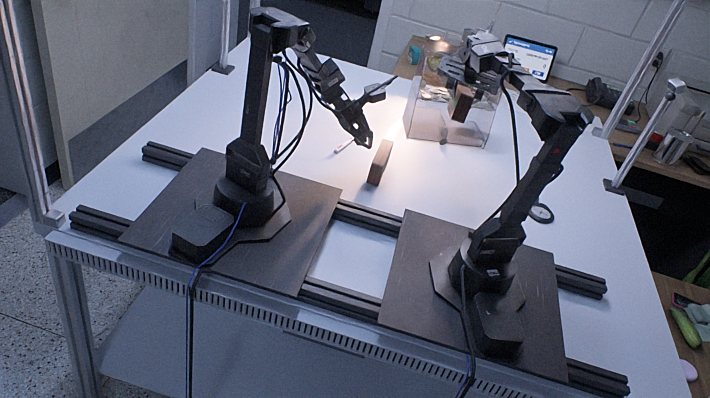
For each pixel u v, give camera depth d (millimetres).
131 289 2047
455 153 1679
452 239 1269
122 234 1076
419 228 1277
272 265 1090
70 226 1116
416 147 1661
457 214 1429
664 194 2808
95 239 1112
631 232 1526
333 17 4789
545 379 1058
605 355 1139
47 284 1990
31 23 2005
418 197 1455
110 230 1095
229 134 1514
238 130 1539
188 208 1174
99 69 2301
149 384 1518
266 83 1004
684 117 2174
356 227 1306
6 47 875
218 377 1576
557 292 1196
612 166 1818
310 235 1183
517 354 1022
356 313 1074
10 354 1750
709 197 2414
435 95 1655
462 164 1636
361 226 1304
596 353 1138
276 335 1732
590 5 2410
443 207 1442
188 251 1040
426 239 1251
